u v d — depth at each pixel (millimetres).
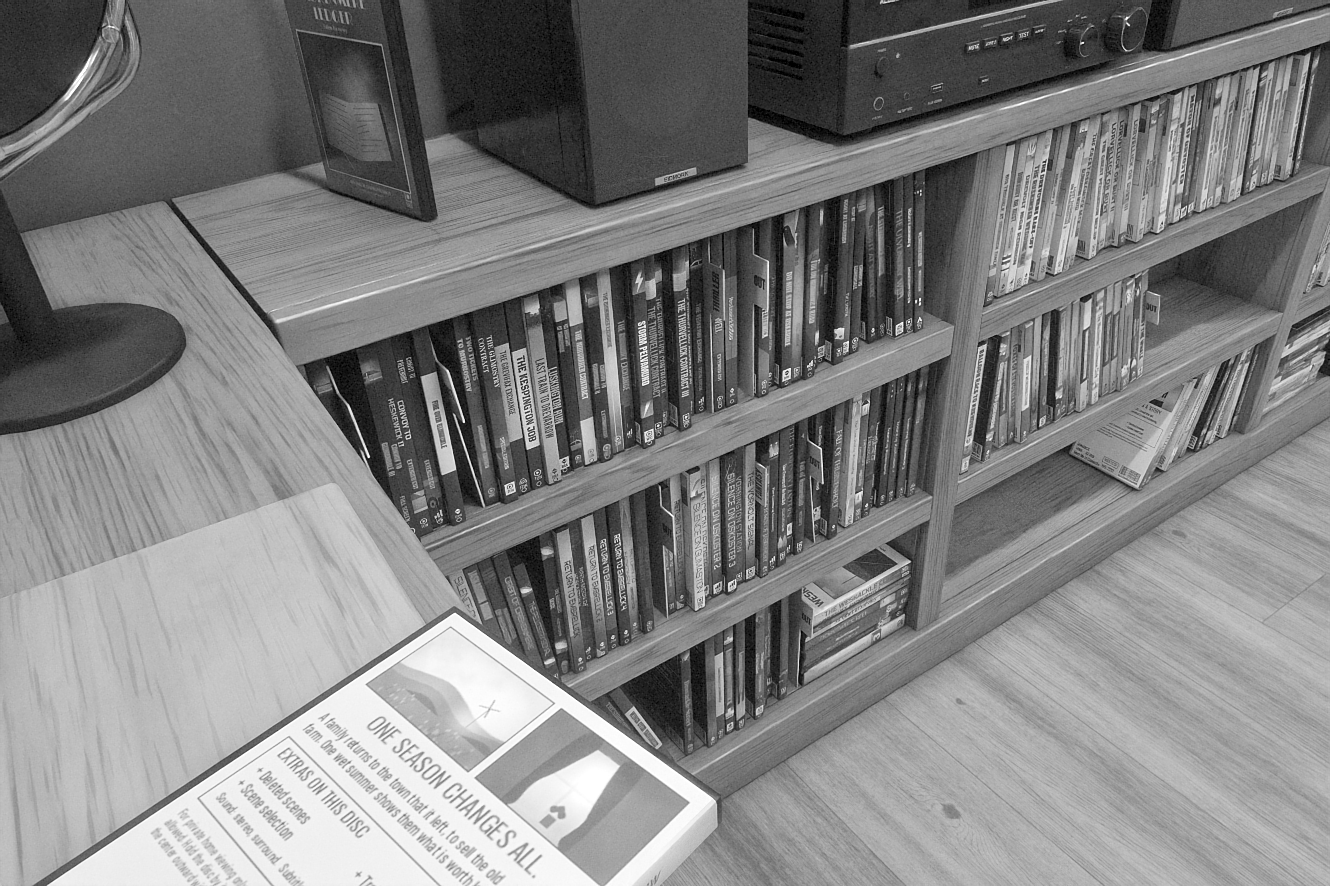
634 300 867
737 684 1219
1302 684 1396
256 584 423
